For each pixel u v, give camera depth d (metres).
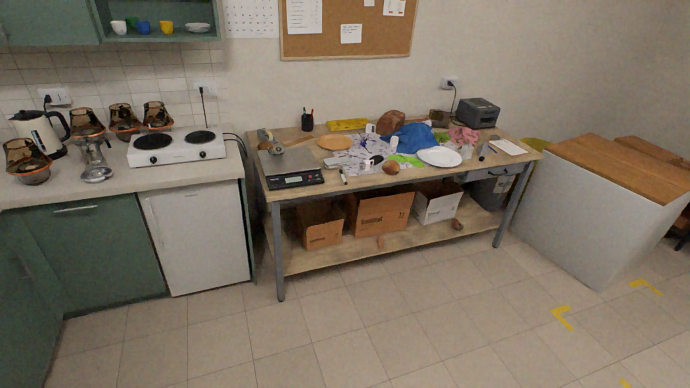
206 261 2.070
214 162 1.822
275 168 1.824
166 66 1.929
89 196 1.571
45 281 1.766
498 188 2.994
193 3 1.801
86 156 1.645
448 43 2.465
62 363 1.808
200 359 1.872
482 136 2.452
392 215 2.426
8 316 1.459
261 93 2.202
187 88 2.029
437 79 2.600
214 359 1.876
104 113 1.951
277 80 2.192
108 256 1.812
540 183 2.592
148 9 1.750
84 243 1.726
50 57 1.730
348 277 2.408
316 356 1.926
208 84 2.015
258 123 2.305
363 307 2.212
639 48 3.170
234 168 1.786
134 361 1.840
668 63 3.108
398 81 2.495
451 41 2.465
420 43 2.391
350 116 2.518
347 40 2.188
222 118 2.197
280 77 2.188
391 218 2.440
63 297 1.854
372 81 2.424
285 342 1.983
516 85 2.903
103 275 1.864
